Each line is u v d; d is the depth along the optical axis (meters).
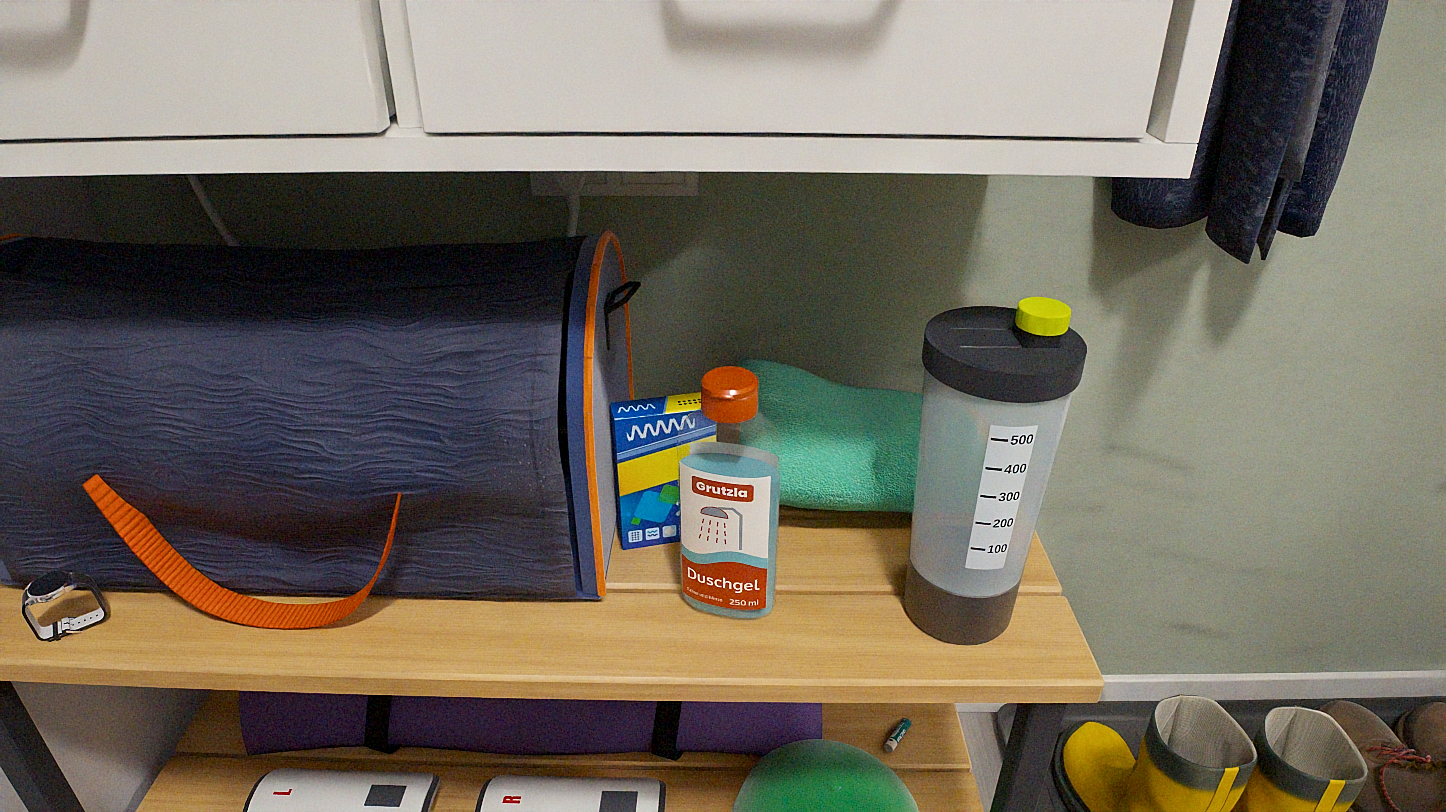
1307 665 1.096
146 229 0.832
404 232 0.831
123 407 0.574
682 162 0.450
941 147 0.445
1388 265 0.833
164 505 0.601
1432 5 0.717
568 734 0.894
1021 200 0.809
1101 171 0.449
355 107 0.436
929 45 0.419
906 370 0.897
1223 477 0.956
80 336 0.578
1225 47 0.683
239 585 0.638
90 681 0.596
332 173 0.804
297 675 0.589
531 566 0.626
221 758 0.901
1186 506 0.976
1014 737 0.640
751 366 0.824
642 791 0.836
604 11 0.413
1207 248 0.828
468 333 0.573
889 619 0.634
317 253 0.675
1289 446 0.935
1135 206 0.746
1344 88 0.650
